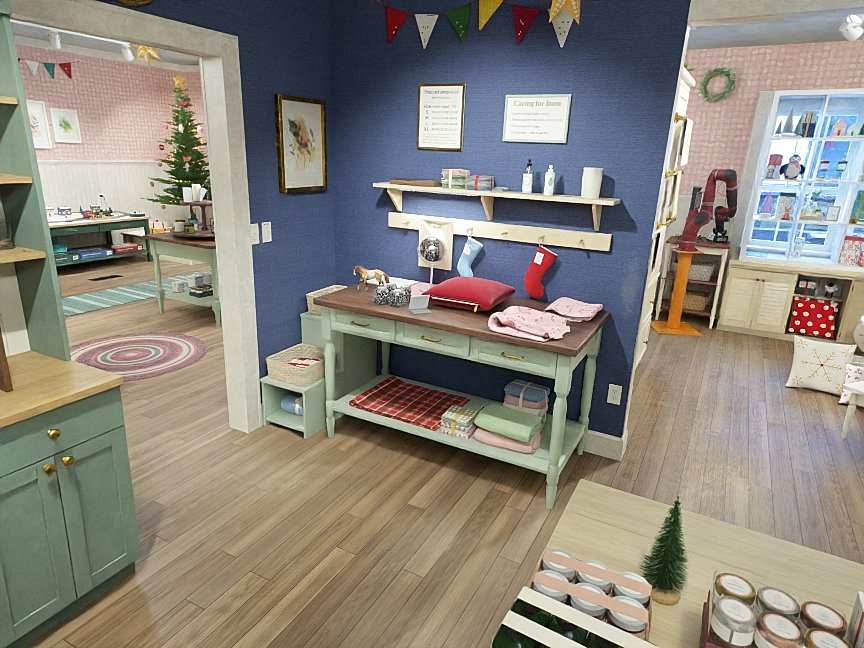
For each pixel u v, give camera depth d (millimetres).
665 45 2743
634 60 2817
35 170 1999
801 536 2772
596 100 2940
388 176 3620
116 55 8005
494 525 2735
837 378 4362
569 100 2984
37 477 1912
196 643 2060
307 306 3804
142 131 8555
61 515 2008
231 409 3512
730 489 3121
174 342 4944
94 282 6791
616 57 2851
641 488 3088
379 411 3347
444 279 3613
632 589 1175
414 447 3399
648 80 2810
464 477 3115
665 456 3422
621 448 3324
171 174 8276
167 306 5976
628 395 3282
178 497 2862
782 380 4660
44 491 1941
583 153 3032
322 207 3766
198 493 2898
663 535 1259
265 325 3481
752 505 2990
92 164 7998
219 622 2148
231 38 2894
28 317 2245
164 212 9088
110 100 8077
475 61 3182
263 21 3082
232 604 2229
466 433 3104
